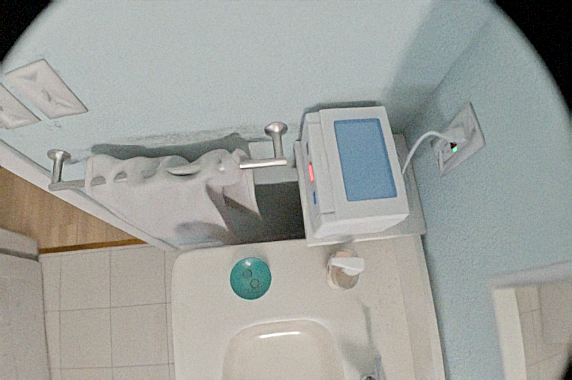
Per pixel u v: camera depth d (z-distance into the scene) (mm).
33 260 1434
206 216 646
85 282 1444
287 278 613
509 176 329
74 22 268
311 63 385
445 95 432
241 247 626
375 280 615
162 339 1390
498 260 363
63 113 403
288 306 600
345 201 425
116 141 510
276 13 303
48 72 321
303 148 521
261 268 605
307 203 546
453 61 390
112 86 378
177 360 572
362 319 596
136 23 290
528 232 308
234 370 667
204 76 388
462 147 405
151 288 1445
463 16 307
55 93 360
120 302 1426
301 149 544
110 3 258
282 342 710
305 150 503
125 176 502
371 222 439
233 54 356
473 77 362
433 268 529
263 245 628
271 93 439
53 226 1508
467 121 385
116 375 1345
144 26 296
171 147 557
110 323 1401
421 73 416
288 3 292
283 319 595
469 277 427
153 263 1473
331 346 634
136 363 1361
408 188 551
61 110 396
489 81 334
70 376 1335
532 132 283
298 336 710
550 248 277
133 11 274
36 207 1532
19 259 1286
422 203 547
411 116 532
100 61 331
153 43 321
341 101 474
